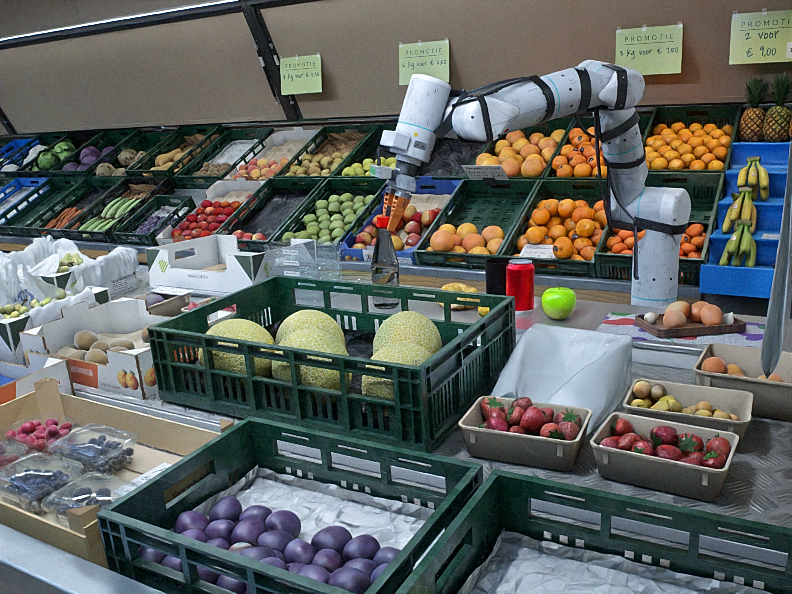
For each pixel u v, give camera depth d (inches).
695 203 122.31
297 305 66.93
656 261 77.69
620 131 73.04
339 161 164.67
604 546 34.75
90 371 60.13
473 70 150.16
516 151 148.12
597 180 128.18
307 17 158.31
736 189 116.85
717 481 37.95
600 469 41.67
